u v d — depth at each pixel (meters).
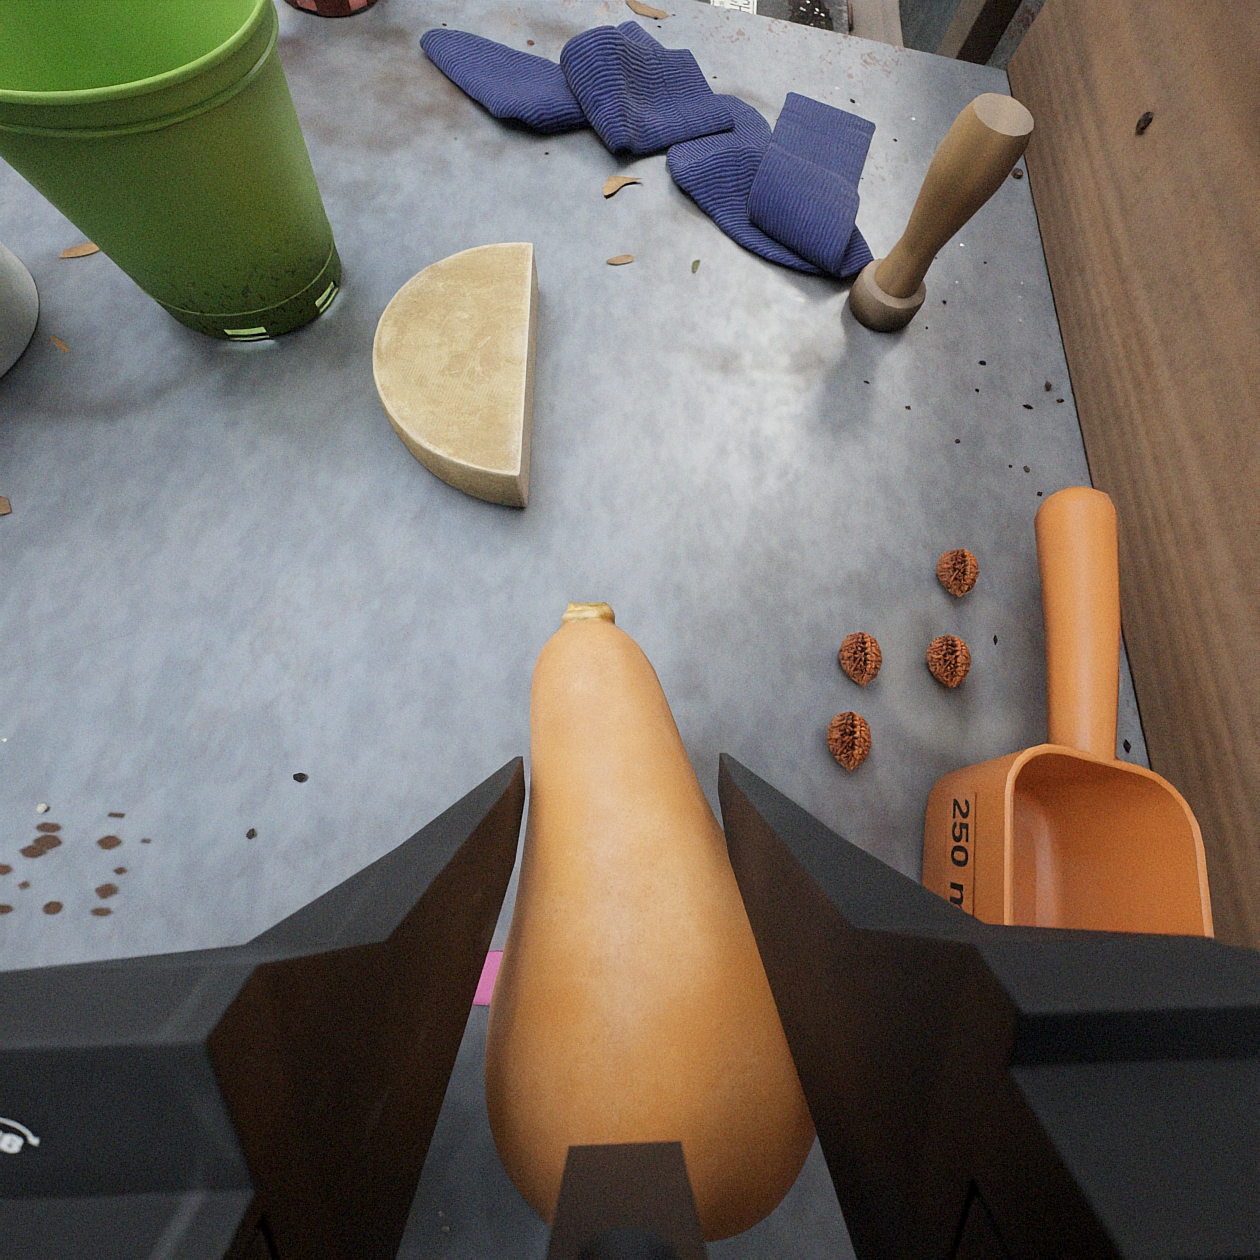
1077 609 0.201
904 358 0.309
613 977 0.090
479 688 0.223
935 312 0.324
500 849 0.101
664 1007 0.087
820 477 0.276
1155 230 0.277
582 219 0.314
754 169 0.320
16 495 0.225
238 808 0.199
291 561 0.230
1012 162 0.232
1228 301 0.238
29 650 0.207
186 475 0.237
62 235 0.268
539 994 0.094
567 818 0.107
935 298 0.328
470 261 0.259
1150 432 0.265
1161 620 0.249
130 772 0.198
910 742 0.237
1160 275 0.271
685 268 0.311
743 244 0.319
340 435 0.252
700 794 0.118
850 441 0.286
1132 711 0.255
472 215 0.305
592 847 0.103
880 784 0.230
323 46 0.334
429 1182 0.172
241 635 0.218
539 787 0.116
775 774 0.226
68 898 0.184
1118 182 0.302
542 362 0.278
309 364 0.262
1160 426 0.261
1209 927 0.171
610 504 0.257
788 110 0.362
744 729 0.230
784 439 0.281
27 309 0.247
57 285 0.259
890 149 0.369
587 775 0.110
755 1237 0.177
